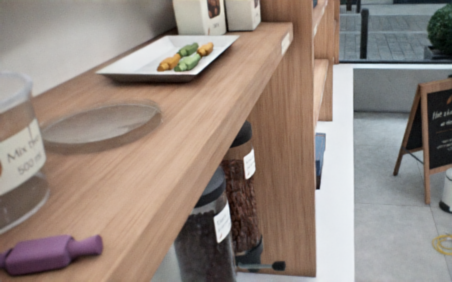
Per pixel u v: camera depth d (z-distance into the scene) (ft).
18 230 0.760
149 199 0.840
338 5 9.522
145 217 0.785
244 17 2.360
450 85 8.807
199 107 1.306
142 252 0.756
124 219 0.781
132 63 1.693
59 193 0.871
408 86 13.687
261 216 3.506
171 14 2.567
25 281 0.642
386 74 13.594
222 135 1.223
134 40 2.133
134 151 1.039
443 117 8.931
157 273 2.462
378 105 14.135
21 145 0.748
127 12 2.059
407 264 7.549
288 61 2.839
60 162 0.997
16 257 0.639
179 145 1.063
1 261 0.648
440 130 8.968
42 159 0.823
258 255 3.141
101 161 0.996
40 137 0.822
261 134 3.134
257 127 3.111
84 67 1.735
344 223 4.477
